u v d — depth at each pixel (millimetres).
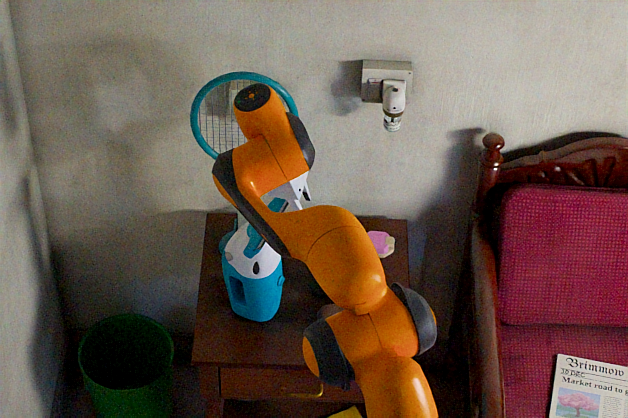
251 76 2471
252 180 2153
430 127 2757
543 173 2772
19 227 2721
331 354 1930
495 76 2645
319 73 2652
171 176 2887
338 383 1951
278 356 2640
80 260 3109
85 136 2799
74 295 3210
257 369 2658
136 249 3074
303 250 2012
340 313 1978
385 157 2828
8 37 2541
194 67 2647
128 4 2526
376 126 2759
